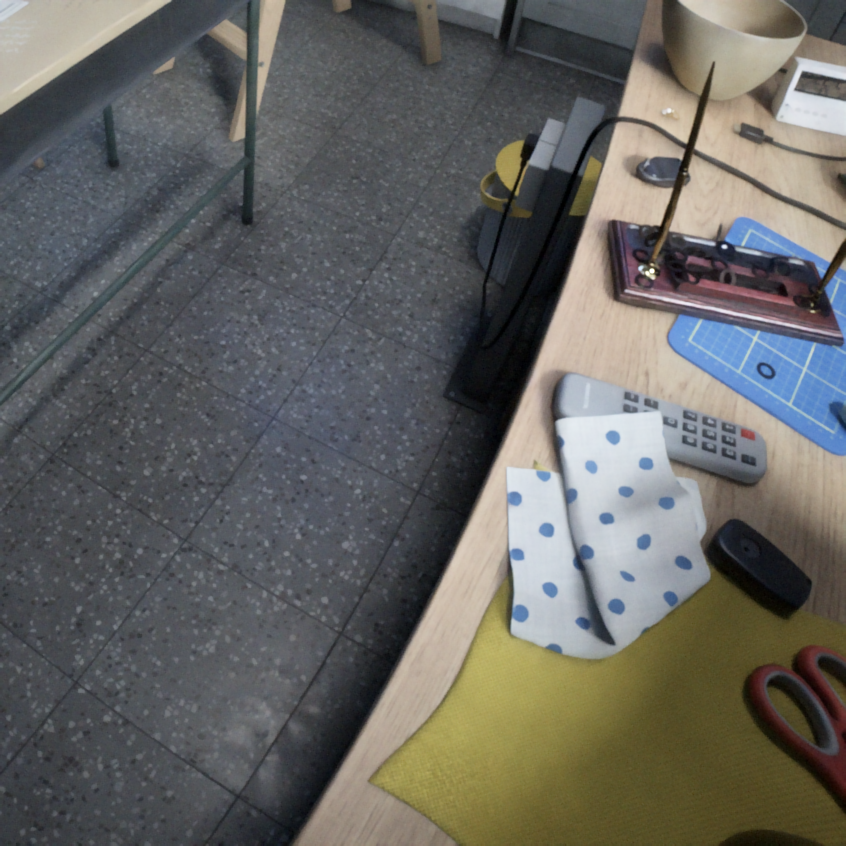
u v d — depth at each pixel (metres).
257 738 0.972
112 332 1.582
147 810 0.909
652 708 0.355
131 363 1.517
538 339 1.397
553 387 0.537
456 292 1.572
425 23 2.154
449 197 1.801
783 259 0.563
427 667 0.400
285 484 1.284
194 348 1.531
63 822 0.903
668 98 0.806
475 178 1.845
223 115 2.140
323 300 1.594
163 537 1.232
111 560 1.209
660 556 0.413
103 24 1.033
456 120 2.036
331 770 0.924
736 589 0.395
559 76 2.171
